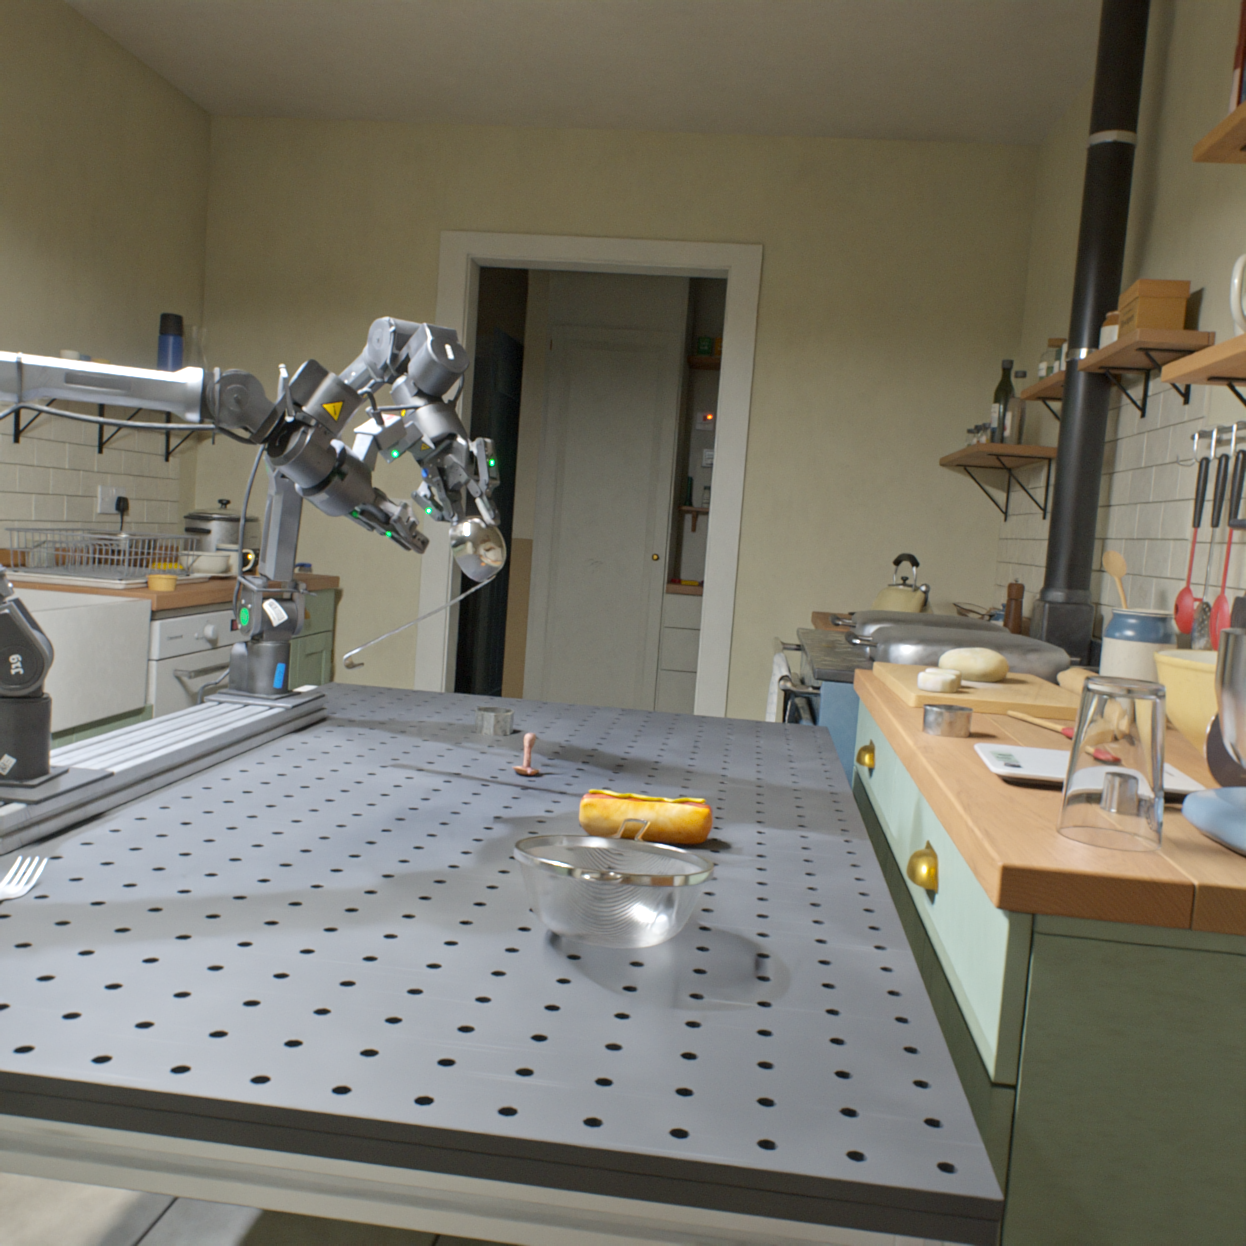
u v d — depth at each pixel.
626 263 4.004
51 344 3.315
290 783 1.449
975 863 1.028
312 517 4.191
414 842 1.231
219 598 3.140
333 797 1.395
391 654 4.195
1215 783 1.349
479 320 6.073
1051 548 2.698
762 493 4.007
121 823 1.223
